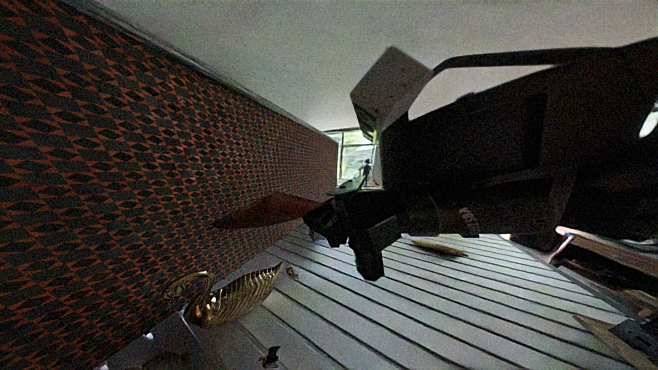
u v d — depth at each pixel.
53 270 0.191
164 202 0.279
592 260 1.071
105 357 0.245
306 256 0.532
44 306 0.189
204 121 0.315
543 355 0.254
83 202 0.202
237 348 0.262
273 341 0.273
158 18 0.694
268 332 0.288
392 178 0.094
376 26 0.731
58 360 0.205
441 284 0.410
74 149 0.189
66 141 0.184
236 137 0.387
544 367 0.238
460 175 0.065
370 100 0.056
